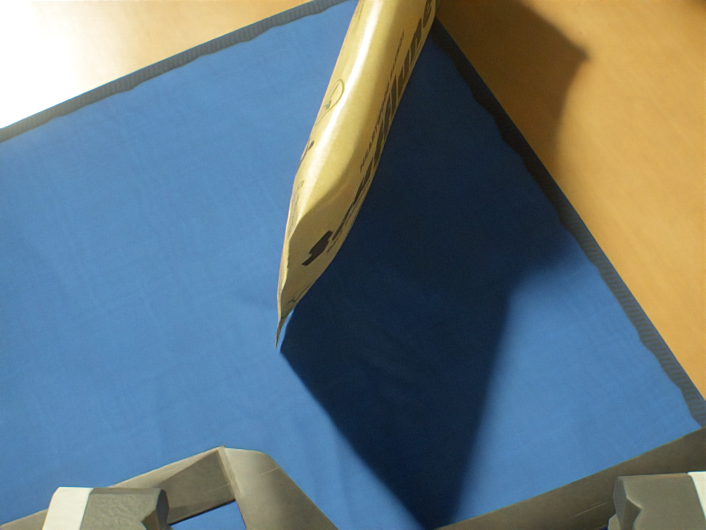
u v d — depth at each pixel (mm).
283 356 285
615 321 291
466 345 287
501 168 313
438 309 292
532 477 271
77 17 341
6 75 330
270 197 308
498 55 335
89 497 140
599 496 259
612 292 295
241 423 277
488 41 337
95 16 341
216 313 291
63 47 335
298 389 281
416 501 267
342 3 342
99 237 302
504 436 276
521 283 296
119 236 302
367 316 291
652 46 337
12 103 325
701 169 316
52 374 282
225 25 339
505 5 344
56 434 274
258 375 283
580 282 297
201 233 302
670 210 309
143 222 304
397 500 268
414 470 271
